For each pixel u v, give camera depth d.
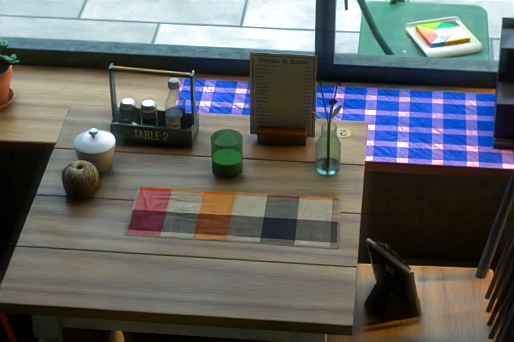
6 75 3.408
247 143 3.122
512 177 3.043
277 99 3.080
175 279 2.745
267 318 2.651
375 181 3.629
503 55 3.298
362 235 3.742
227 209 2.925
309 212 2.915
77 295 2.707
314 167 3.046
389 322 3.073
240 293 2.710
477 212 3.656
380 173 3.612
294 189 2.982
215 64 3.581
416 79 3.546
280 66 3.034
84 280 2.744
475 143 3.337
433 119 3.421
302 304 2.683
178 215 2.909
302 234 2.856
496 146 3.314
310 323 2.642
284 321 2.646
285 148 3.105
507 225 3.671
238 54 3.584
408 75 3.541
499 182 3.590
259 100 3.086
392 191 3.643
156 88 3.543
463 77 3.528
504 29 3.357
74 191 2.940
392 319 3.081
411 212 3.678
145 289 2.721
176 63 3.591
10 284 2.735
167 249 2.820
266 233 2.859
